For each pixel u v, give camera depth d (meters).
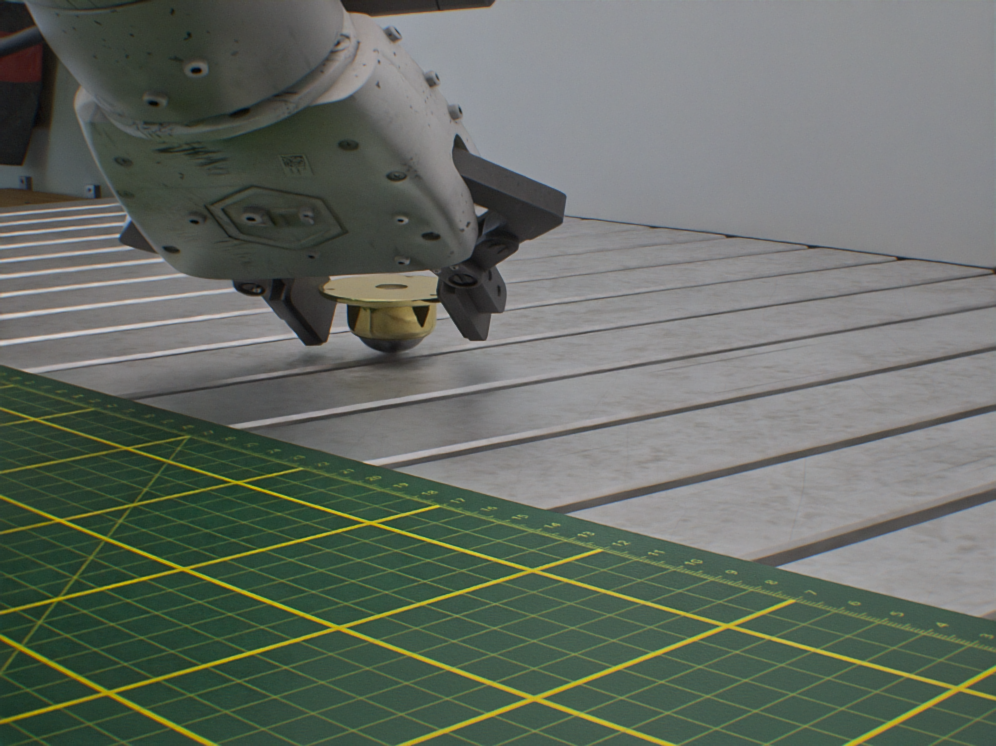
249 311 0.687
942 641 0.296
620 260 0.831
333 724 0.263
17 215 1.094
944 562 0.349
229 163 0.460
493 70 1.060
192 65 0.402
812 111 0.865
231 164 0.461
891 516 0.387
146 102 0.416
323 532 0.370
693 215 0.951
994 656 0.287
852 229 0.863
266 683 0.280
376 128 0.445
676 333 0.626
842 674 0.281
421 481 0.412
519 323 0.650
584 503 0.407
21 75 3.016
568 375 0.557
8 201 2.944
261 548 0.358
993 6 0.760
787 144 0.884
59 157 3.070
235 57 0.408
